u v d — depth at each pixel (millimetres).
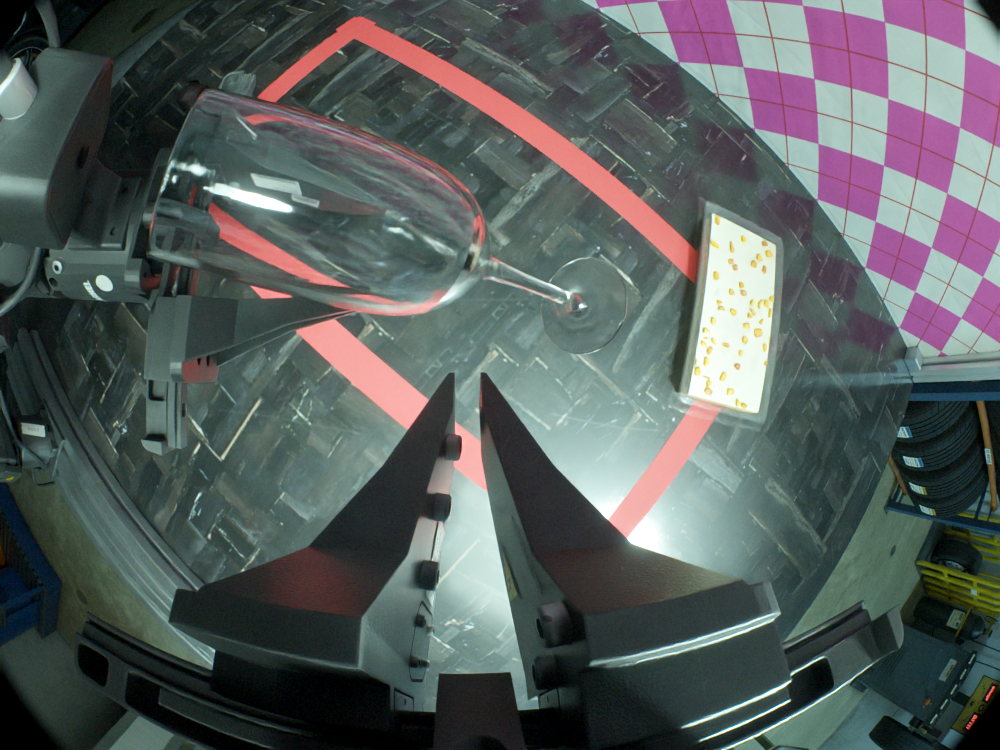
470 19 371
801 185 414
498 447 81
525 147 367
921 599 1560
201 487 311
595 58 386
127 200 91
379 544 58
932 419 890
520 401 353
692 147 392
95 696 753
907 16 116
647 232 377
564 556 56
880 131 253
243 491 318
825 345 402
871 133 266
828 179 372
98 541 248
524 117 369
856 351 411
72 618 902
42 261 76
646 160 383
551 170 369
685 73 402
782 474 384
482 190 360
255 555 314
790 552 383
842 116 283
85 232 77
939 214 249
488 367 351
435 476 77
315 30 348
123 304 306
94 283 95
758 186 402
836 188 371
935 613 1323
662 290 375
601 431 360
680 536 365
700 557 367
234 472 318
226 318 121
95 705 696
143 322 310
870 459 409
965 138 153
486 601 339
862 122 266
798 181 414
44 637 702
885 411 417
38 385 243
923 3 87
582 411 359
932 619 1323
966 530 1339
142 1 1102
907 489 1271
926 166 226
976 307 260
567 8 388
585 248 368
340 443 333
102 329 300
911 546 1542
